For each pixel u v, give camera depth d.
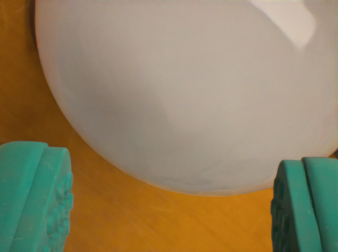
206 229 0.250
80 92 0.150
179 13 0.134
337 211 0.107
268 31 0.134
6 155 0.116
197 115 0.140
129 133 0.148
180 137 0.144
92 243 0.233
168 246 0.245
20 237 0.100
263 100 0.139
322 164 0.117
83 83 0.148
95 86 0.146
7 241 0.098
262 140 0.144
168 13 0.134
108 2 0.139
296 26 0.135
